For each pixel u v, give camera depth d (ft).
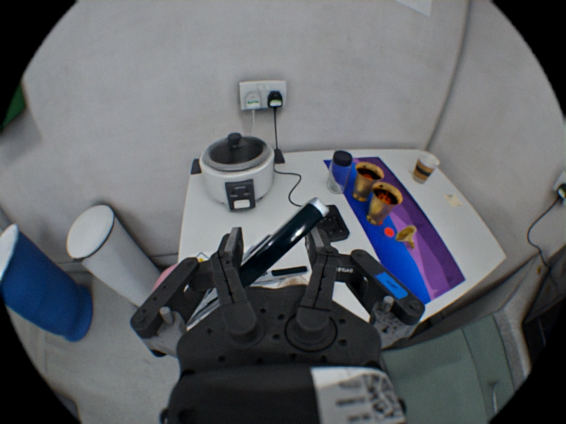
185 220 1.779
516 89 1.072
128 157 2.094
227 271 0.321
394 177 2.373
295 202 1.991
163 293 0.283
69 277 2.598
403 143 2.940
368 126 2.598
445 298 1.298
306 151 2.727
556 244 0.831
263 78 1.890
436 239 1.721
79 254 1.720
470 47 1.481
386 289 0.287
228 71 1.747
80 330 2.375
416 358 1.792
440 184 2.376
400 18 1.436
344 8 1.379
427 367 1.567
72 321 2.169
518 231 1.497
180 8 1.102
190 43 1.415
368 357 0.187
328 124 2.476
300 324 0.215
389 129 2.690
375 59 1.869
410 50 1.768
